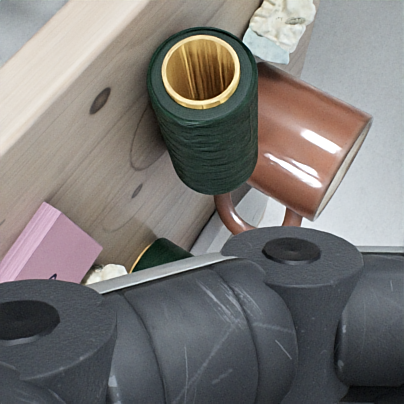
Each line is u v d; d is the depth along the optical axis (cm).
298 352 9.1
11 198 26.3
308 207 42.9
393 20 111.4
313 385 9.4
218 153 32.8
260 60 47.9
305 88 43.5
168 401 7.8
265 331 8.5
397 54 107.8
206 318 8.2
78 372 7.0
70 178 30.1
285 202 44.2
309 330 9.0
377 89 104.2
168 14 30.2
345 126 41.6
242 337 8.3
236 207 60.2
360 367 9.2
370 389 11.6
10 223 27.3
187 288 8.5
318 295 8.9
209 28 30.9
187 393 7.9
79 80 26.2
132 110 32.3
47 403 6.6
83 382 7.1
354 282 9.2
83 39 26.4
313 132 41.5
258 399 8.7
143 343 7.8
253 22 40.6
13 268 28.2
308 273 9.1
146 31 29.2
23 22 108.7
